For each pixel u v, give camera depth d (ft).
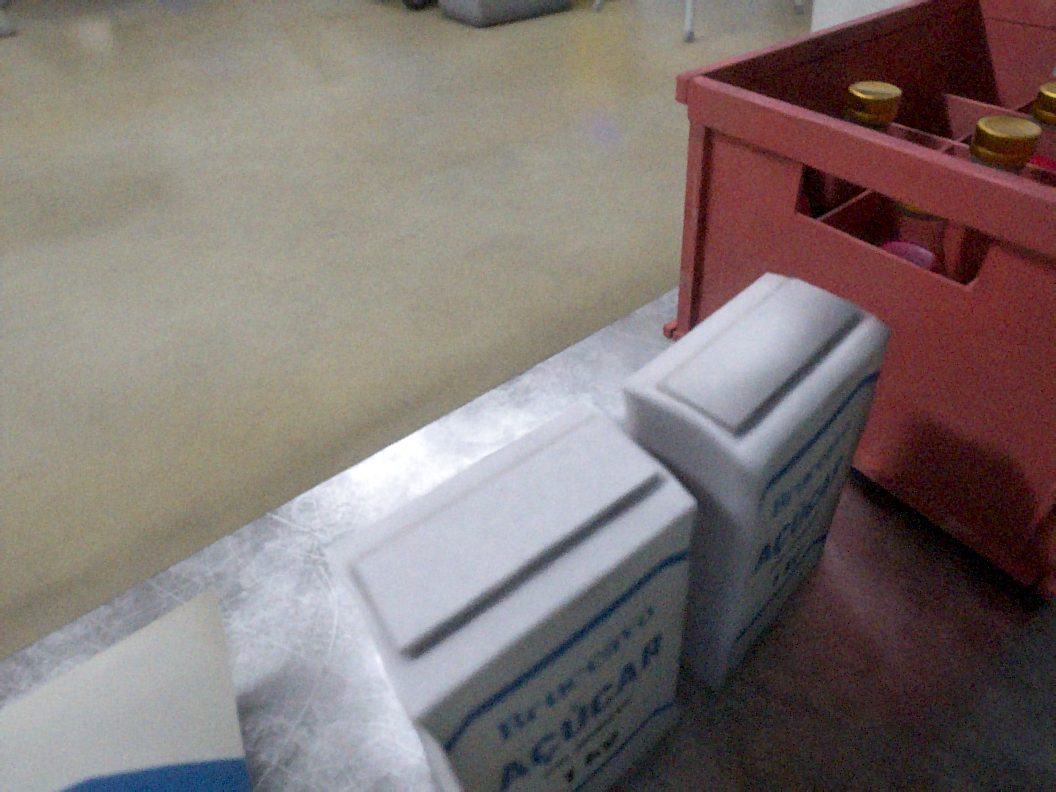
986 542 1.057
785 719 0.910
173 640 0.831
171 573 1.114
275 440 2.206
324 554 1.136
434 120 4.534
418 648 0.500
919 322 1.009
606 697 0.679
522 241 3.200
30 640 1.681
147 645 0.815
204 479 2.080
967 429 1.019
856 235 1.271
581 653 0.596
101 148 4.320
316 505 1.219
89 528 1.945
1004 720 0.903
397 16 7.060
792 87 1.371
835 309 0.803
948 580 1.067
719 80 1.208
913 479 1.149
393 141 4.258
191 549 1.878
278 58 5.907
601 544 0.572
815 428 0.738
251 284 2.969
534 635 0.524
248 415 2.304
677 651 0.763
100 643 1.022
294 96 5.045
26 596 1.778
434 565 0.541
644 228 3.267
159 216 3.525
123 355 2.588
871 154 0.932
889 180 0.927
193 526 1.940
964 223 0.866
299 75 5.474
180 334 2.687
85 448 2.200
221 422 2.280
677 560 0.641
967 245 1.176
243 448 2.181
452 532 0.566
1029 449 0.950
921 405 1.070
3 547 1.903
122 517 1.973
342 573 0.552
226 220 3.465
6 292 2.973
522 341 2.592
